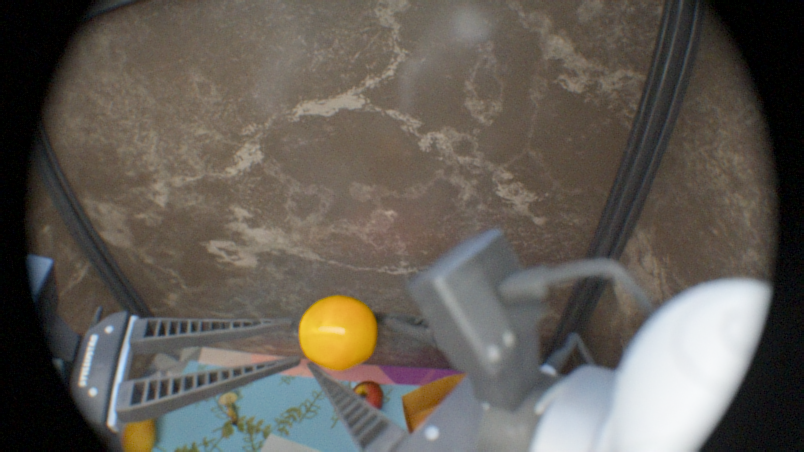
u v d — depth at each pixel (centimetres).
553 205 40.1
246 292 55.7
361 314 27.5
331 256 48.6
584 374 12.6
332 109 35.5
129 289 57.9
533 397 13.1
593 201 39.2
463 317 11.2
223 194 43.6
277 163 40.1
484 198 40.4
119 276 55.8
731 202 22.8
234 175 41.7
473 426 14.7
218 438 53.4
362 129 36.6
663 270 31.5
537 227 42.2
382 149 37.8
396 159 38.3
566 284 47.8
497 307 12.1
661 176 32.2
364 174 39.9
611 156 35.6
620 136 34.1
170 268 54.2
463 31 29.9
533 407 12.7
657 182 32.9
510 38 29.8
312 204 43.3
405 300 53.0
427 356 62.0
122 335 23.6
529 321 12.7
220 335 26.3
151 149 40.4
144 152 40.7
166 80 34.8
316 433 54.7
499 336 11.8
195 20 30.8
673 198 30.3
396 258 47.7
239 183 42.3
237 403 59.0
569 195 39.0
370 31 30.6
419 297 12.4
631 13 27.1
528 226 42.3
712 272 24.7
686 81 27.3
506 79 32.1
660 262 32.1
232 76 34.1
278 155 39.4
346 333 26.0
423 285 11.9
